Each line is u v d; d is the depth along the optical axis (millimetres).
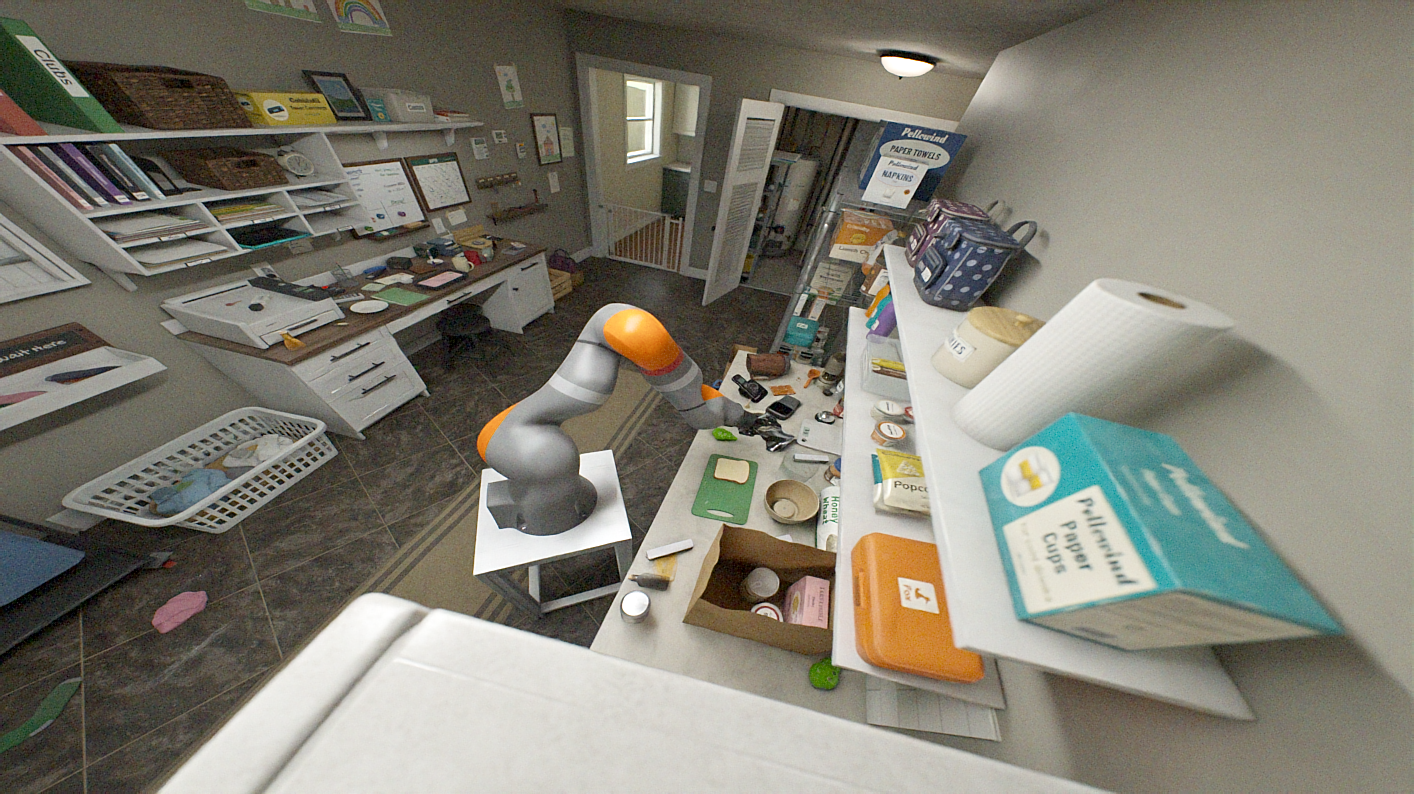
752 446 1426
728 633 906
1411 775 255
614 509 1158
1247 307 444
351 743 246
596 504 1162
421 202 2453
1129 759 396
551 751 256
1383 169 377
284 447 1873
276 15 1591
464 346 2913
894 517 775
